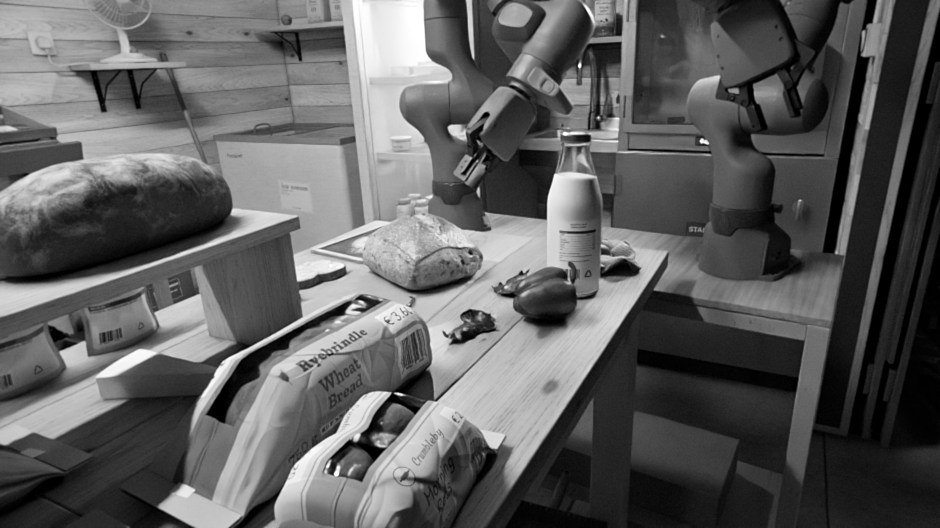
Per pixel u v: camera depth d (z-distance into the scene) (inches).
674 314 45.17
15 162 78.49
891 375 68.98
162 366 28.16
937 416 77.25
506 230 62.57
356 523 16.36
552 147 96.89
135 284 22.13
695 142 77.51
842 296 68.94
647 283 39.00
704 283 46.23
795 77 31.88
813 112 40.55
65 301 20.03
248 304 31.56
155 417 26.33
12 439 24.18
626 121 80.27
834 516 61.68
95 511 20.00
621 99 80.25
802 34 44.15
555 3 40.33
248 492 19.83
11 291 20.54
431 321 34.75
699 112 45.72
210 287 32.64
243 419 21.03
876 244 65.72
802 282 45.55
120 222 22.82
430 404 20.28
